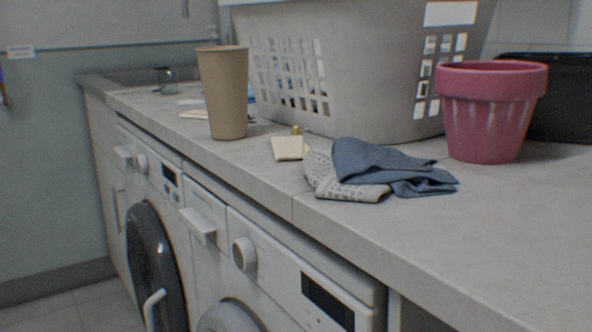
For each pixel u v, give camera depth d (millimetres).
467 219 492
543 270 392
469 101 631
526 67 686
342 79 746
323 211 526
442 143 776
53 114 1983
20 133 1939
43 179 2021
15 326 1932
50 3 1888
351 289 535
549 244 434
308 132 881
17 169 1963
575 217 488
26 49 1881
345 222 496
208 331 875
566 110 732
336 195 548
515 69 703
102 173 1981
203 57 792
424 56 729
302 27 782
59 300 2102
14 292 2060
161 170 1136
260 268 736
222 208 830
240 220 770
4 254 2012
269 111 978
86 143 2074
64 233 2114
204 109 1141
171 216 1154
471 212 509
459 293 372
